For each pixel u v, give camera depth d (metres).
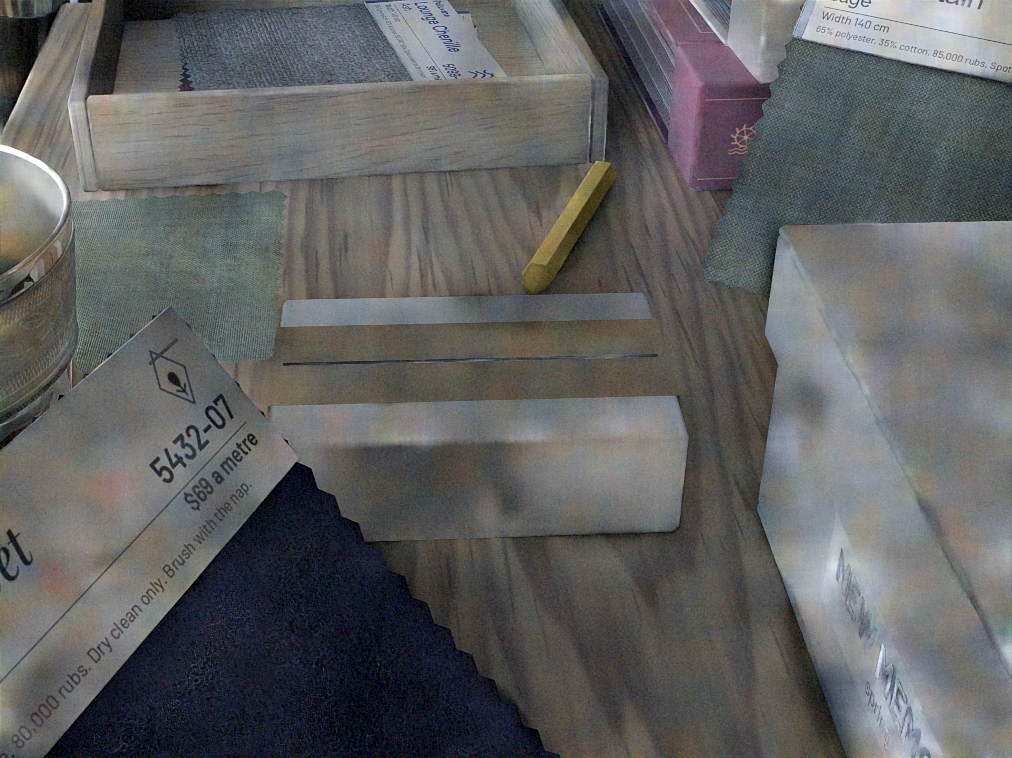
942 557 0.294
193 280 0.588
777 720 0.389
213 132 0.650
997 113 0.560
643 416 0.440
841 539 0.375
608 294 0.504
